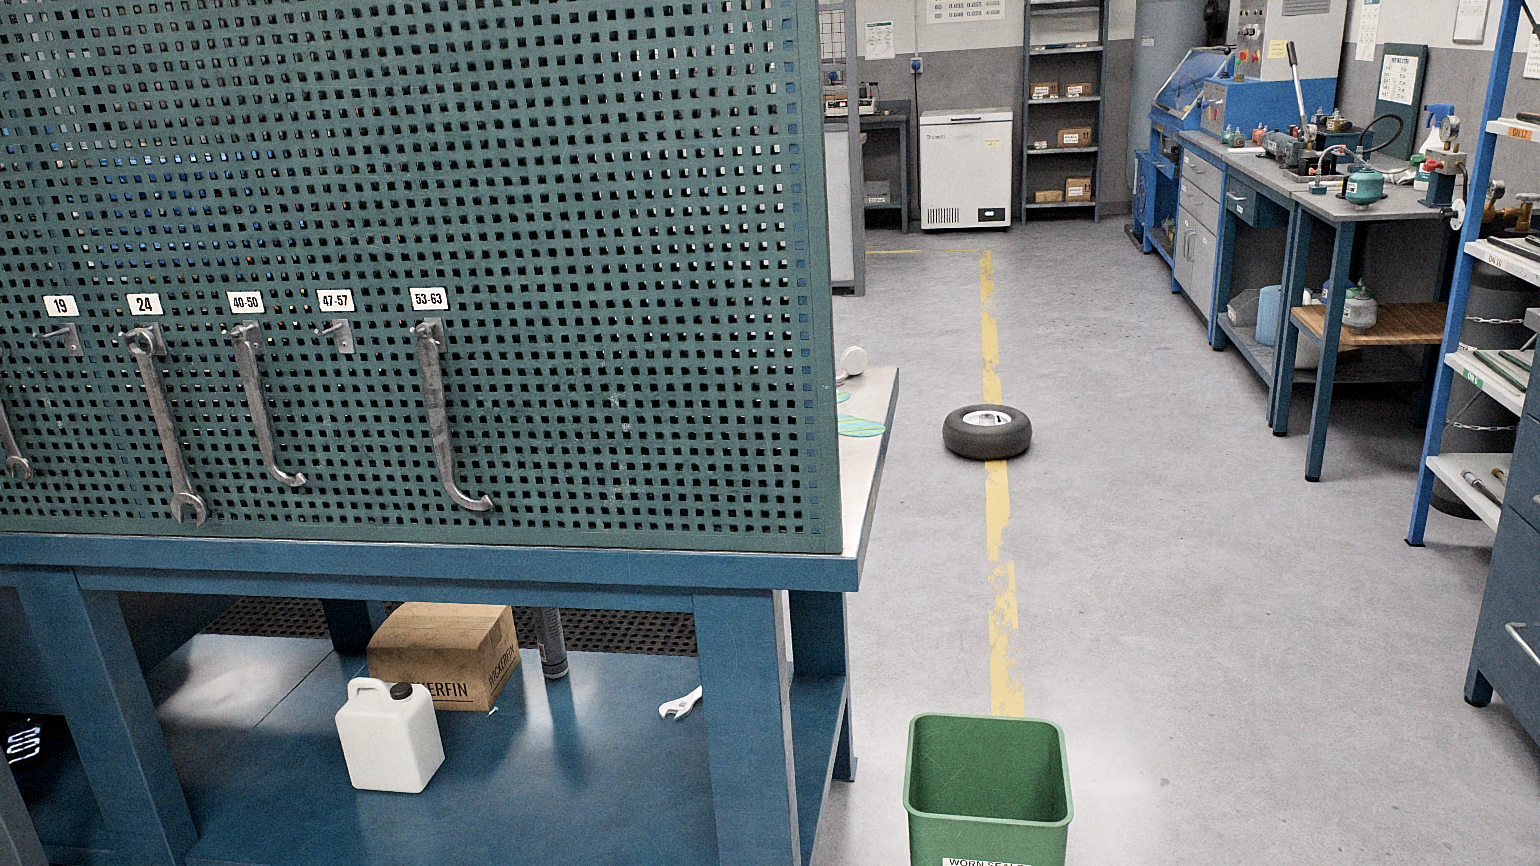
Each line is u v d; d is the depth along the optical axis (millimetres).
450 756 1931
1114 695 2398
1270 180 3740
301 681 2202
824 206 1097
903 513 3361
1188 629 2632
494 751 1937
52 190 1257
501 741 1963
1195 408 4068
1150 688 2414
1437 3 3758
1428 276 3815
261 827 1785
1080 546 3077
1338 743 2197
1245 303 4537
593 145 1117
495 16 1085
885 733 2322
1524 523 2035
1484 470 2752
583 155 1123
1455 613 2625
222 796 1869
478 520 1324
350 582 1435
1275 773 2124
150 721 1660
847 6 5540
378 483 1330
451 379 1255
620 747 1923
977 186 7542
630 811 1762
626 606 1367
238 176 1206
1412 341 3174
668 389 1233
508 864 1666
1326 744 2197
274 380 1301
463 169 1154
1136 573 2909
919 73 7929
